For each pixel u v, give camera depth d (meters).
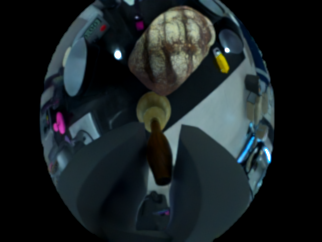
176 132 1.152
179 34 0.069
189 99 0.198
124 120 0.201
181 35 0.072
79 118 0.185
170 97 0.193
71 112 0.174
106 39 0.130
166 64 0.087
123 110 0.193
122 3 0.083
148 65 0.091
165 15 0.066
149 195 1.636
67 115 0.174
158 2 0.100
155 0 0.095
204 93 0.196
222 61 0.148
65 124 0.182
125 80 0.172
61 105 0.155
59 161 0.060
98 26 0.080
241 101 1.099
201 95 0.197
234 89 1.010
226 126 1.230
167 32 0.068
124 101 0.187
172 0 0.094
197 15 0.058
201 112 1.090
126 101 0.187
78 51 0.073
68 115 0.175
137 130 0.051
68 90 0.081
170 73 0.094
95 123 0.189
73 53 0.062
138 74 0.096
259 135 0.803
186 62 0.084
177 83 0.099
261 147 0.708
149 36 0.075
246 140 1.587
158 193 1.685
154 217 1.015
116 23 0.117
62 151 0.078
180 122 1.109
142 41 0.081
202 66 0.173
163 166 0.056
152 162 0.061
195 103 0.203
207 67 0.174
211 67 0.174
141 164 0.057
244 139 1.527
